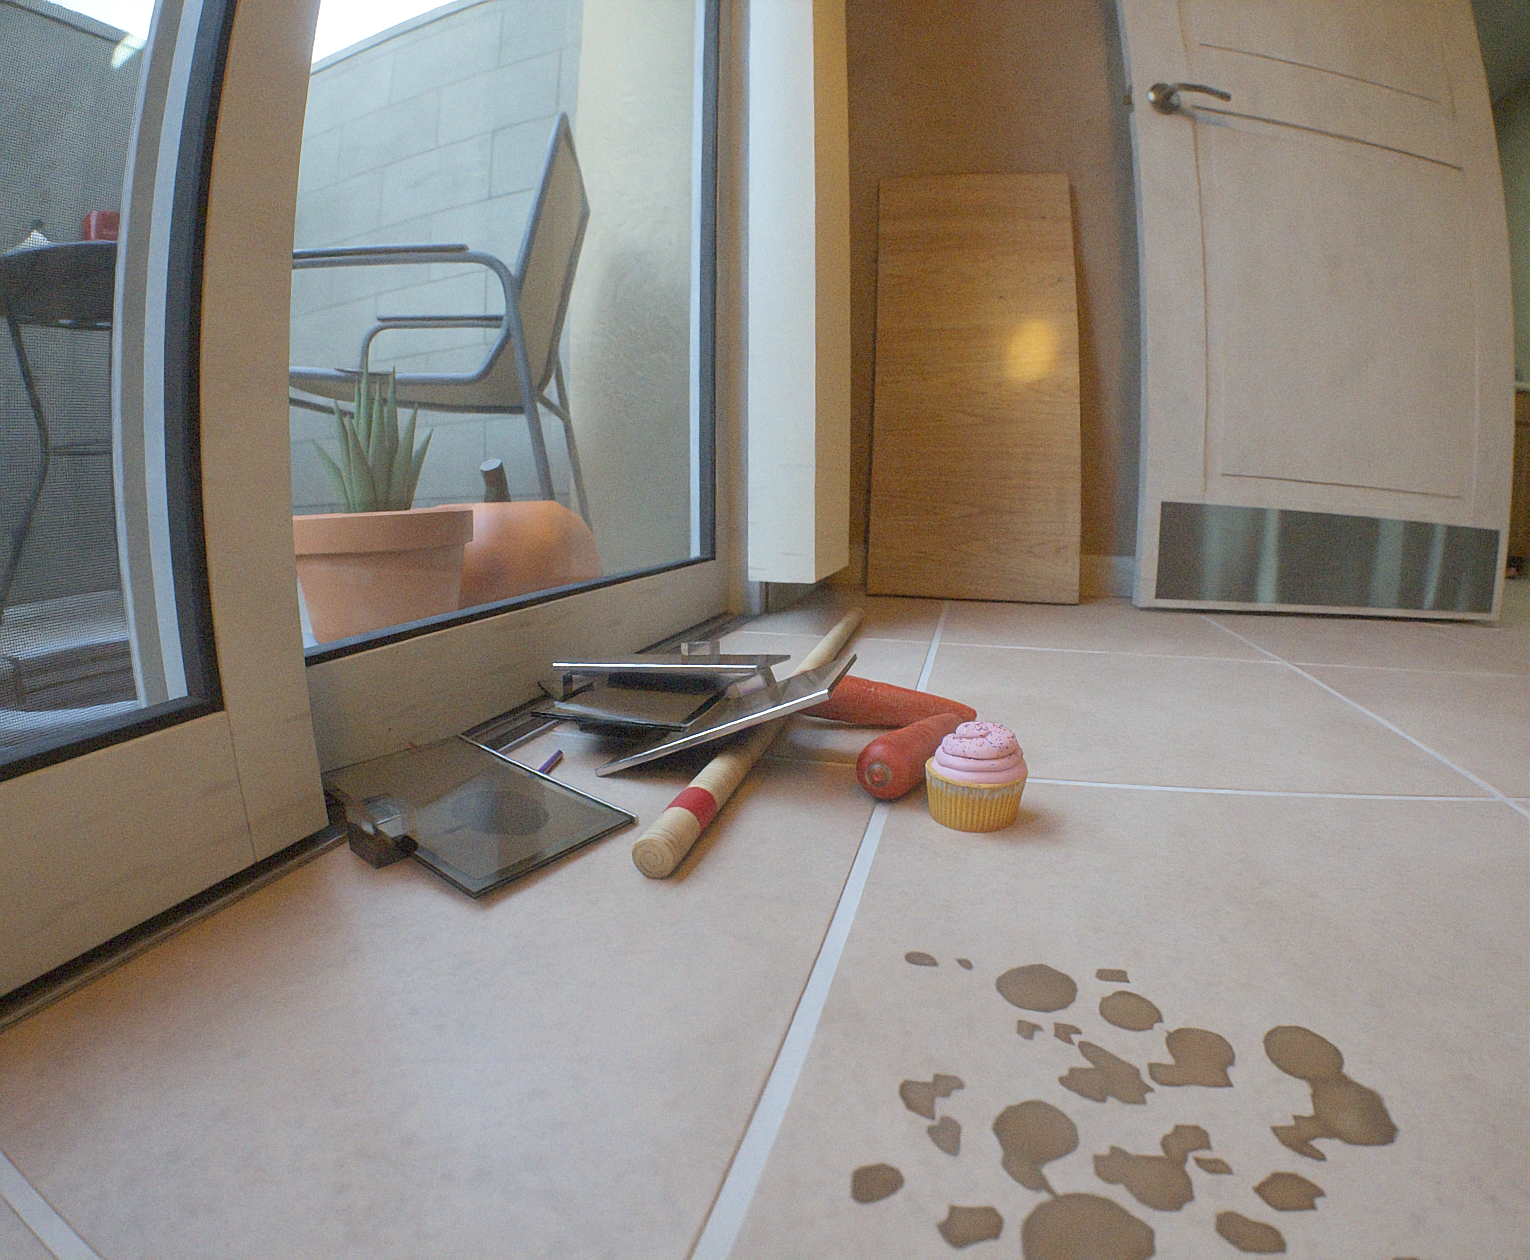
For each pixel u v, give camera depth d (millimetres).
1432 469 1107
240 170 280
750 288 913
